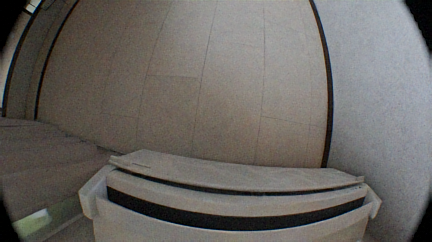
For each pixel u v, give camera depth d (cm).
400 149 14.8
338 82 52.1
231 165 40.0
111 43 61.4
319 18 56.9
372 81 28.9
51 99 61.4
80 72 61.4
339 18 39.2
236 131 61.4
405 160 11.6
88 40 61.4
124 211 16.4
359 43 31.5
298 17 61.4
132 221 16.4
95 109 61.4
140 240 16.8
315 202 20.6
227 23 61.4
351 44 37.1
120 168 26.3
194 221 20.6
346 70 44.8
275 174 34.1
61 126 61.4
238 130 61.4
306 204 20.6
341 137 49.3
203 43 61.4
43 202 8.1
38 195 9.4
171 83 61.4
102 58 61.4
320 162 61.4
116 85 61.4
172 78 61.4
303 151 61.4
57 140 39.2
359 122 38.0
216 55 61.4
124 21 61.4
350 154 41.5
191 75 61.4
